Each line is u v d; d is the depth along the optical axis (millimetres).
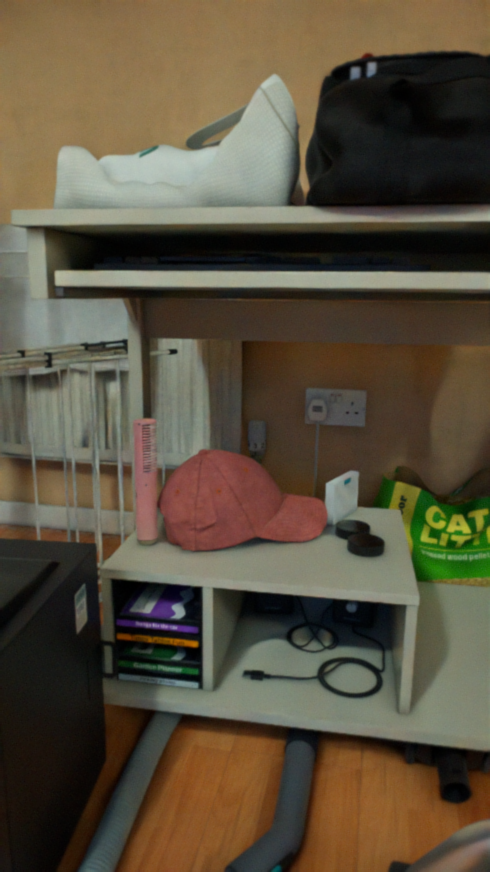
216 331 1091
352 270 751
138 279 727
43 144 1560
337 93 651
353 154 637
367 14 1346
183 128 1479
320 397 1514
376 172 633
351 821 799
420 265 740
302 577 860
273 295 1162
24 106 1550
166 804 823
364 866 737
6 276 1429
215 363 1505
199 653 910
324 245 975
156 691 899
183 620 909
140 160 852
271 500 974
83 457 1637
